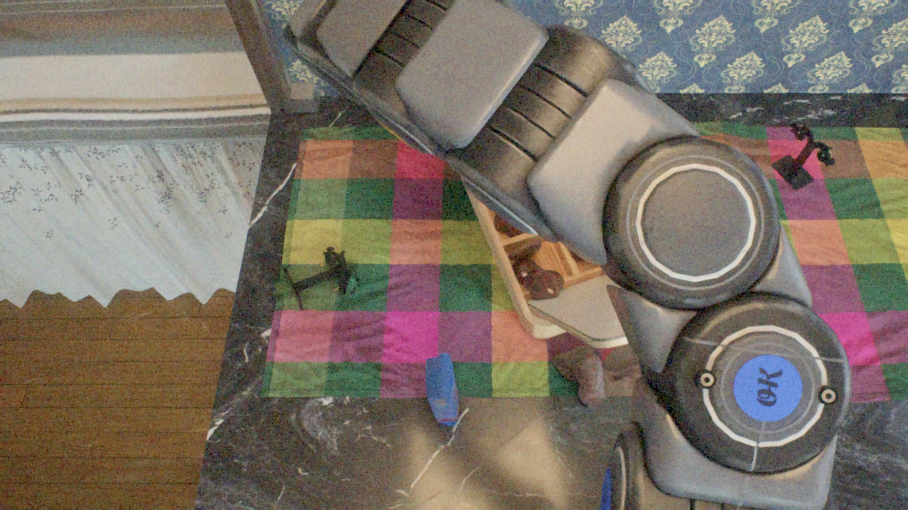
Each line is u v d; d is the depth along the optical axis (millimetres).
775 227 202
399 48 241
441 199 749
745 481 206
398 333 671
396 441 620
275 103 802
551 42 221
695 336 204
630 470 221
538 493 594
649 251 205
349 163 777
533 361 653
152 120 1068
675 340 210
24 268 1507
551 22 722
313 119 812
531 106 217
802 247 707
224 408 639
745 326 202
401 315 681
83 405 1493
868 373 638
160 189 1215
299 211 746
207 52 1119
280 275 707
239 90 1079
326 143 792
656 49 754
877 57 758
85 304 1618
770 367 198
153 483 1406
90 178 1228
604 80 212
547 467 605
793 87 806
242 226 1356
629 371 646
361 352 663
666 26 724
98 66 1114
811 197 738
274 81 767
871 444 606
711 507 211
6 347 1567
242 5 676
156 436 1455
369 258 714
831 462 206
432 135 234
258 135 1089
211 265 1475
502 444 616
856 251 703
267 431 627
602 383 628
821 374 198
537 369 649
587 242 215
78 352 1556
